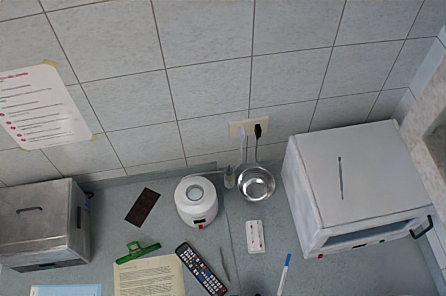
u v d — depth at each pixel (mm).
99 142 990
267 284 1021
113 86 816
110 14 651
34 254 916
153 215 1145
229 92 909
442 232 948
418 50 883
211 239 1099
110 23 669
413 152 572
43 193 988
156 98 879
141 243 1096
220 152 1150
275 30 758
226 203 1161
